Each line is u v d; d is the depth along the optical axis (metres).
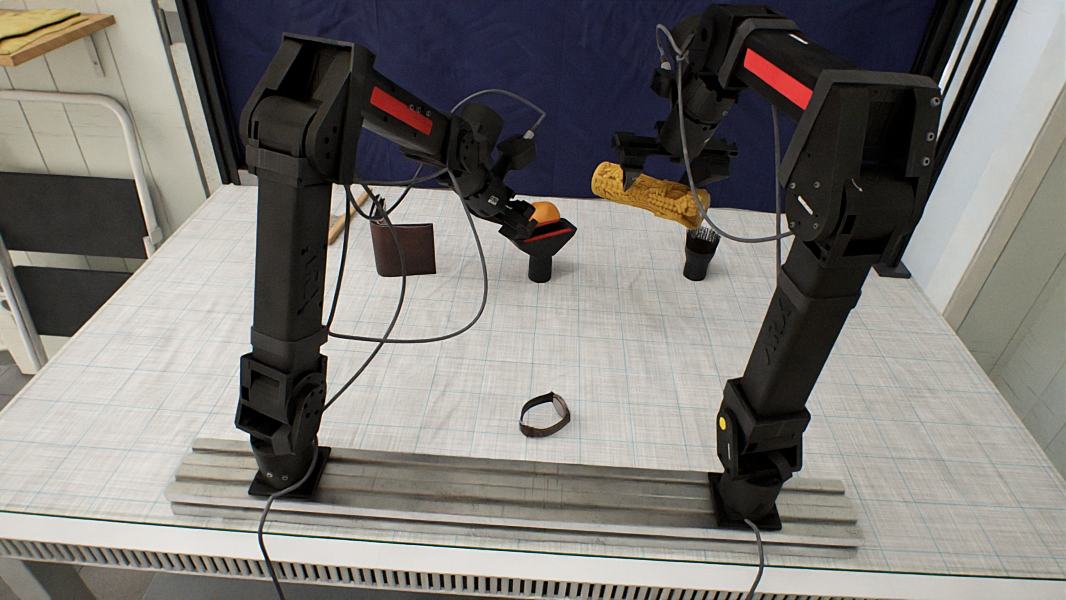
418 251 1.062
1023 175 1.377
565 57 1.188
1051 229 1.468
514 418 0.844
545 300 1.060
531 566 0.678
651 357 0.960
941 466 0.818
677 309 1.062
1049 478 0.811
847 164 0.450
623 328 1.012
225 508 0.689
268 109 0.546
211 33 1.162
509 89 1.228
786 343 0.555
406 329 0.978
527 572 0.672
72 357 0.883
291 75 0.591
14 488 0.708
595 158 1.311
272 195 0.565
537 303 1.052
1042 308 1.606
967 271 1.543
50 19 1.137
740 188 1.341
